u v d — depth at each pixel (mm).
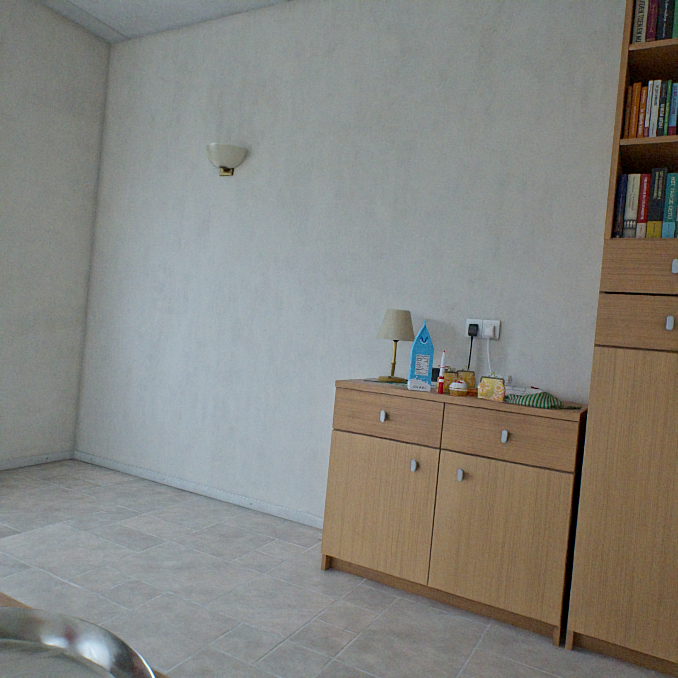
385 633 1823
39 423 3390
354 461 2193
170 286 3274
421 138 2575
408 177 2598
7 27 3038
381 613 1954
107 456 3467
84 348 3606
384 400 2143
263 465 2917
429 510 2043
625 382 1761
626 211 1831
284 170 2927
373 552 2140
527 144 2351
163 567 2153
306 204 2855
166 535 2471
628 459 1749
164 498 2972
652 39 1808
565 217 2270
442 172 2522
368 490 2160
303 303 2840
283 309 2896
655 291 1732
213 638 1703
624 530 1746
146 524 2579
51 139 3307
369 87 2711
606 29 2225
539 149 2328
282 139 2940
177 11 3148
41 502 2740
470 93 2475
